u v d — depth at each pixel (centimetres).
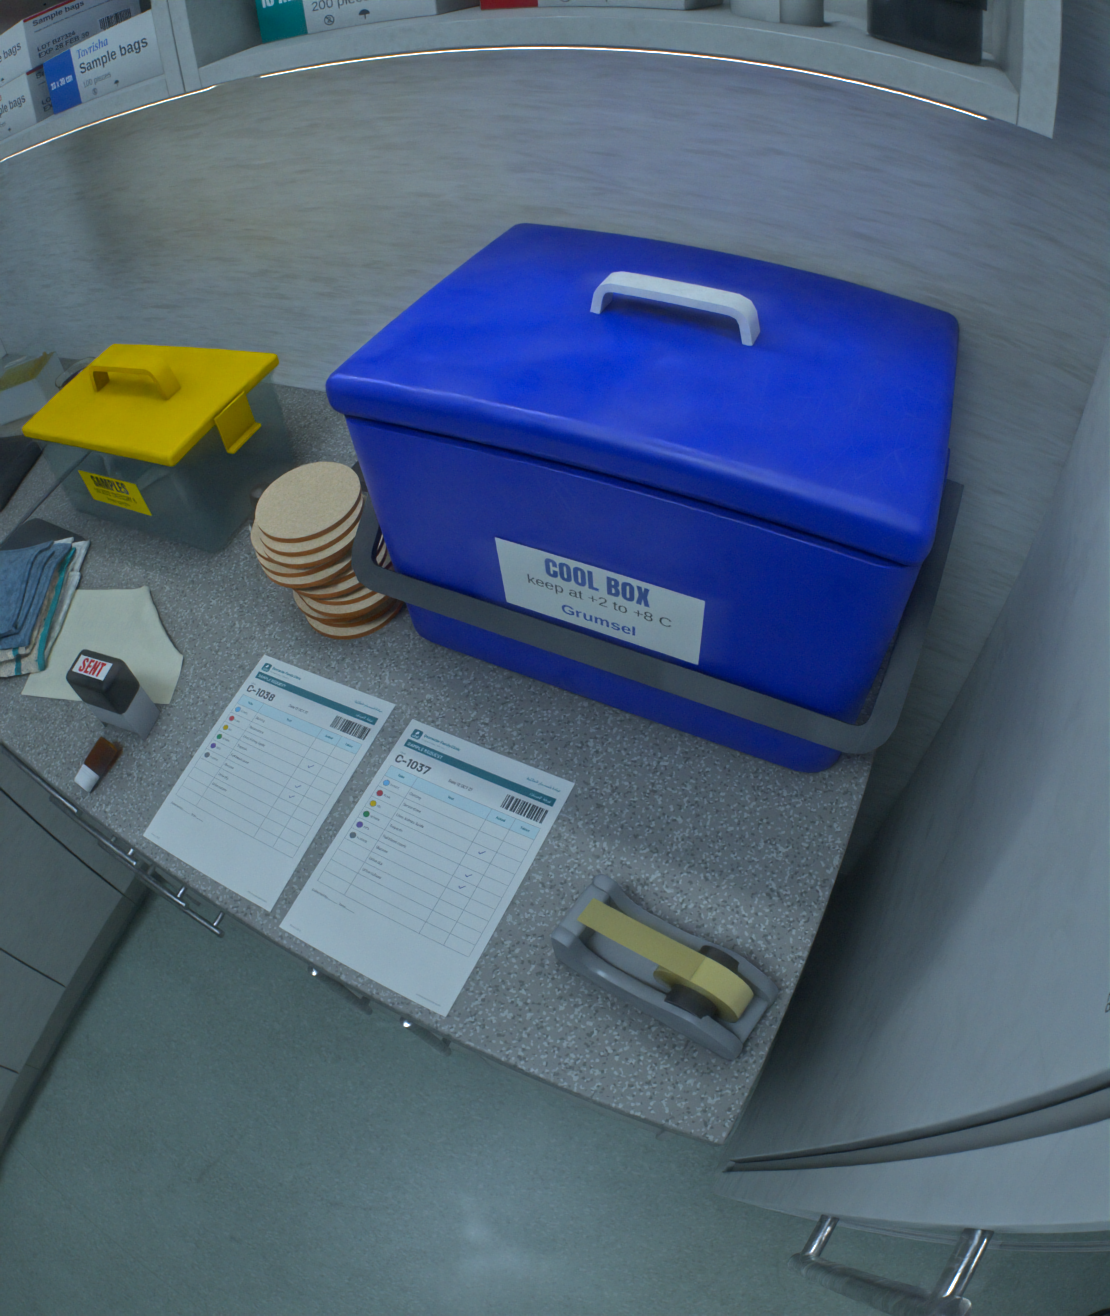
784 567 46.3
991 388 59.7
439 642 72.1
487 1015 53.0
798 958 53.6
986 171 44.5
